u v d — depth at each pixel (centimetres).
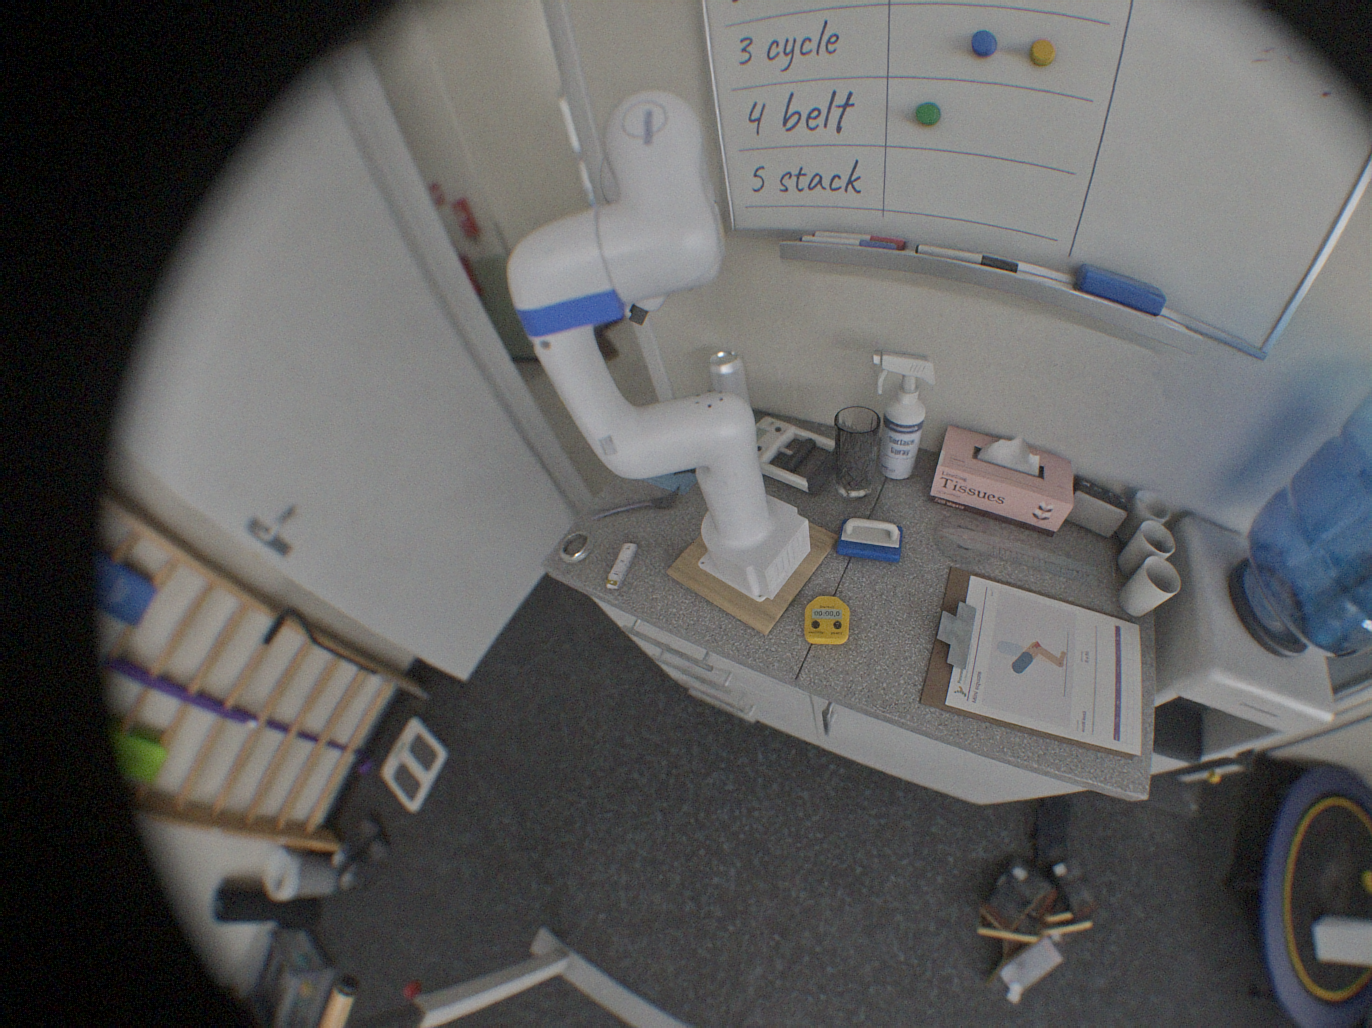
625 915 102.0
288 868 71.8
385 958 79.6
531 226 209.9
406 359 85.4
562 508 171.4
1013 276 38.8
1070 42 19.7
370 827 102.6
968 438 66.0
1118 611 56.9
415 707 127.4
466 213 177.4
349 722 113.3
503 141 155.5
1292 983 54.6
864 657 54.9
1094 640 54.1
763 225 50.5
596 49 30.5
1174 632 53.4
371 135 44.0
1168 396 47.5
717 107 36.3
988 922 94.3
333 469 75.9
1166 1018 71.8
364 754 119.0
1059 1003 82.0
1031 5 18.0
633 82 34.9
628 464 39.2
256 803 68.3
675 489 73.0
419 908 93.3
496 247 202.9
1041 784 64.1
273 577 78.5
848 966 94.8
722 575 60.2
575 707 140.0
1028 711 49.3
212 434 41.3
